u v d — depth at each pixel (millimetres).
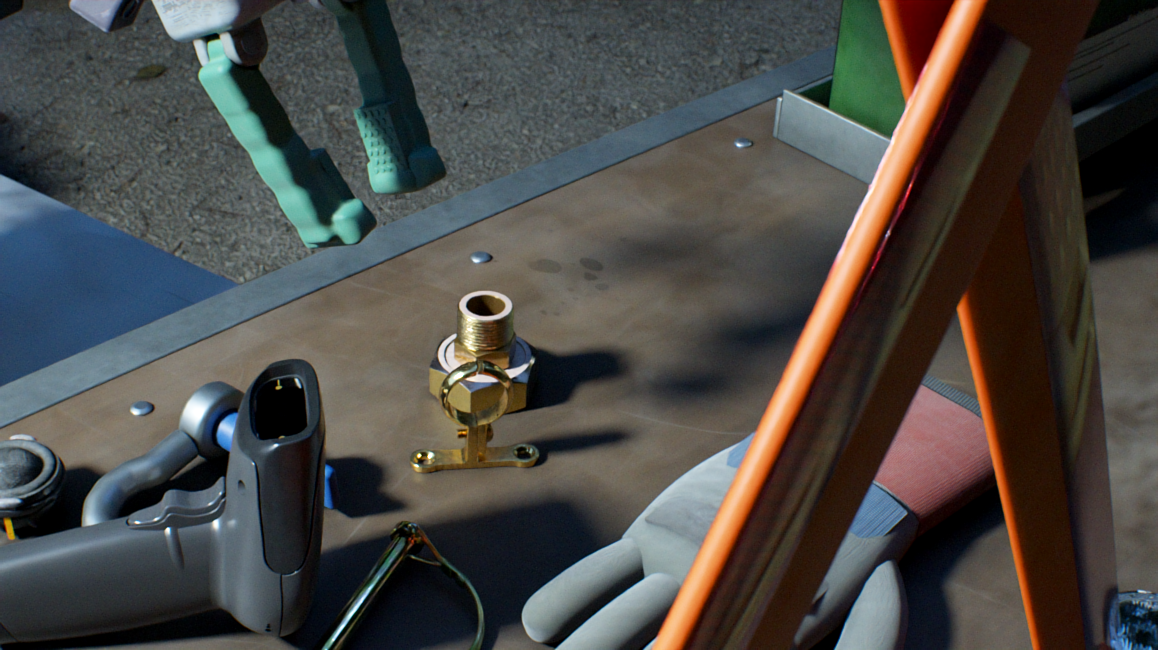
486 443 727
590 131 2322
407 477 726
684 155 988
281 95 2374
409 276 862
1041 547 427
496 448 740
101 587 609
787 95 992
